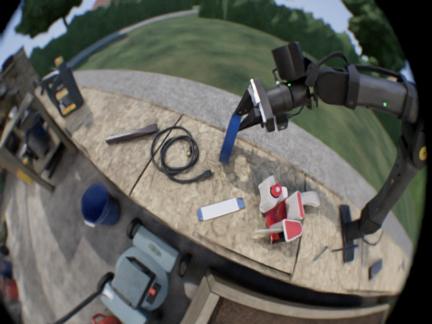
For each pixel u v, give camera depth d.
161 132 0.414
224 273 0.720
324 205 0.310
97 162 0.371
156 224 0.856
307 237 0.272
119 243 0.776
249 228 0.295
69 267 0.617
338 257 0.227
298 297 0.585
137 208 0.899
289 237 0.217
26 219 0.680
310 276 0.222
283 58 0.181
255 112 0.252
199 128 0.430
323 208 0.306
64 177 0.983
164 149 0.380
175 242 0.808
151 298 0.515
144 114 0.467
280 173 0.362
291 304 0.354
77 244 0.719
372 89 0.072
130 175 0.351
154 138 0.399
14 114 0.376
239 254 0.282
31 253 0.535
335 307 0.315
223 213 0.308
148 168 0.361
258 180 0.352
